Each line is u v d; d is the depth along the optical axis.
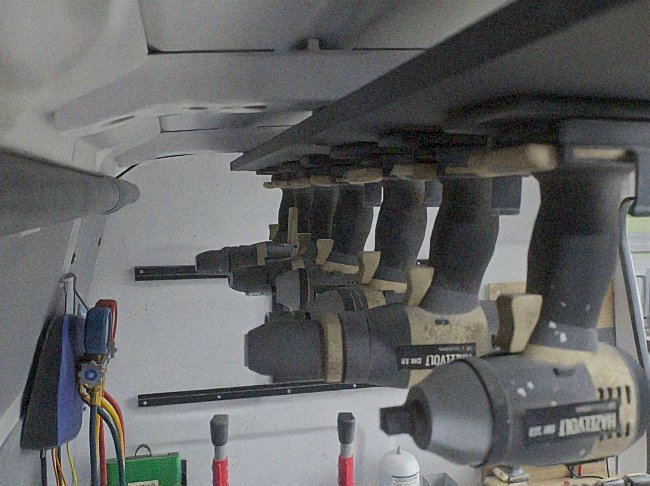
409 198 0.597
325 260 0.768
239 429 1.750
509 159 0.320
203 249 1.687
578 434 0.320
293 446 1.805
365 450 1.857
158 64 0.487
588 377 0.327
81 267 1.312
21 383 0.920
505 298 0.339
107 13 0.326
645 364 1.981
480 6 0.412
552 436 0.315
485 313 0.472
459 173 0.437
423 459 1.919
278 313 0.570
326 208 0.894
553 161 0.310
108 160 1.004
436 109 0.349
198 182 1.663
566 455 0.325
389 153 0.577
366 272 0.595
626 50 0.207
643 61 0.224
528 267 0.348
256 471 1.782
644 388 0.338
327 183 0.735
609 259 0.340
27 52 0.326
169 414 1.701
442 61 0.263
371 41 0.484
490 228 0.467
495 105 0.312
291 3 0.369
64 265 1.044
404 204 0.596
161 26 0.397
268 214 1.720
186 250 1.676
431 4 0.398
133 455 1.686
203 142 1.086
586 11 0.172
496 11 0.220
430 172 0.441
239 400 1.751
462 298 0.471
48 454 1.216
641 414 0.335
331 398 1.815
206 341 1.713
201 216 1.673
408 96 0.305
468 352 0.460
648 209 0.314
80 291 1.412
